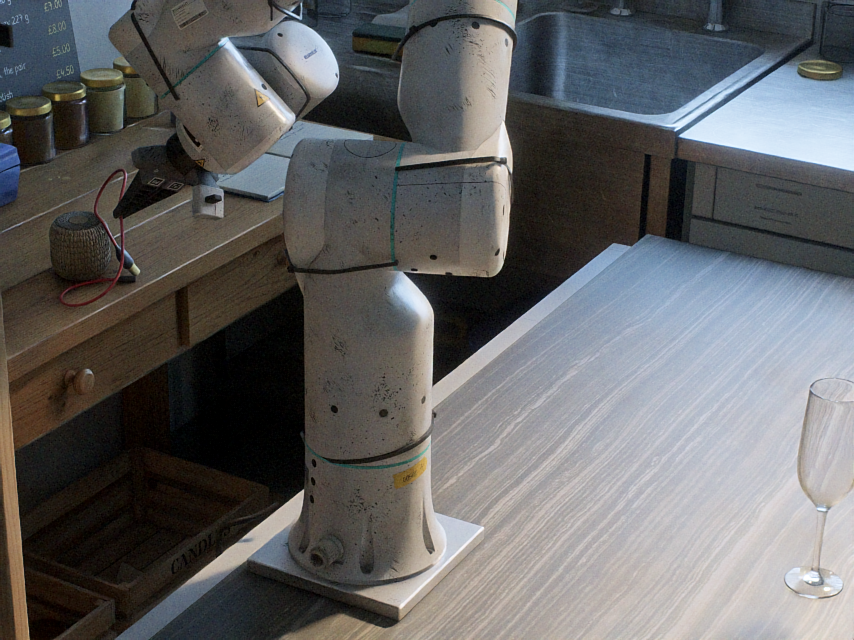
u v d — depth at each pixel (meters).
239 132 2.028
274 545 1.882
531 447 2.115
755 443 2.133
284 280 2.723
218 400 3.490
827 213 2.706
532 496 2.013
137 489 3.100
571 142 2.880
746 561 1.901
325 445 1.791
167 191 2.299
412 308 1.754
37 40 2.861
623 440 2.134
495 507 1.991
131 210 2.318
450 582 1.855
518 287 3.753
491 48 1.752
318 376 1.768
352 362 1.741
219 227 2.552
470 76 1.730
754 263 2.622
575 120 2.856
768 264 2.619
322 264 1.712
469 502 1.999
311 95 2.094
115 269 2.413
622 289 2.529
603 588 1.850
